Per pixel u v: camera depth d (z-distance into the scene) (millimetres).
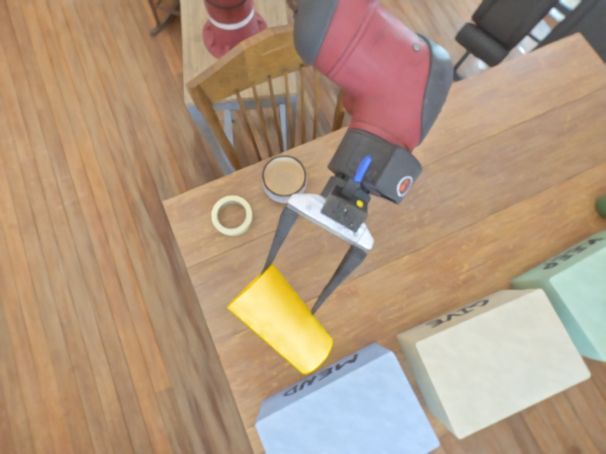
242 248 716
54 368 1335
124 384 1323
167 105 1653
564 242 729
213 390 1321
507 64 849
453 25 1805
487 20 1318
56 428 1280
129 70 1704
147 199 1525
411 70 287
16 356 1344
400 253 718
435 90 295
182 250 714
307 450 519
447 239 728
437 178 765
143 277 1433
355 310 686
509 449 1281
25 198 1518
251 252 714
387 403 538
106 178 1549
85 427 1282
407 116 299
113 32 1764
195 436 1279
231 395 1318
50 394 1310
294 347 341
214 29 803
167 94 1670
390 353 558
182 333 1376
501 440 1289
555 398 1330
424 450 521
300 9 276
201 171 1564
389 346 669
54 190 1530
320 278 702
